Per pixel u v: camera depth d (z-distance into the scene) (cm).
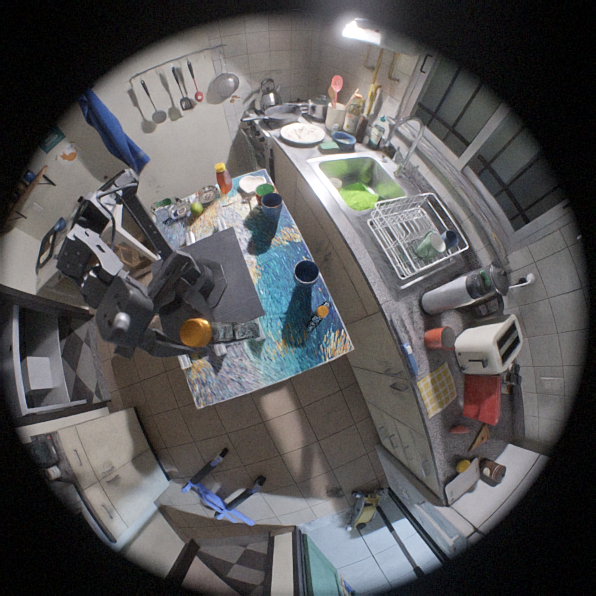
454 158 51.4
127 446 96.1
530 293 41.2
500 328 43.0
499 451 48.5
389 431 99.4
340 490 121.9
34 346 116.6
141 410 133.5
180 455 126.4
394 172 77.2
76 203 89.5
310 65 72.2
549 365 34.4
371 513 103.3
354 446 131.6
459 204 60.7
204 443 130.3
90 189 89.6
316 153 79.6
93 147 64.2
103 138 60.2
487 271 46.5
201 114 88.9
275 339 64.4
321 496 120.7
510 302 52.0
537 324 39.9
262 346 63.9
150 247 152.6
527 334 45.4
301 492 121.8
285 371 62.3
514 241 44.5
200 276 56.3
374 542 103.0
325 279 117.5
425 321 62.5
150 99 57.9
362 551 100.0
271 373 62.1
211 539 103.4
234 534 107.3
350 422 136.2
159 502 110.6
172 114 78.5
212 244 67.6
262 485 123.0
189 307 61.7
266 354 63.3
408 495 78.2
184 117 85.1
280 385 142.4
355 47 43.6
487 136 31.9
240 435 133.1
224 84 72.8
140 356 144.0
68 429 57.4
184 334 18.1
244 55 56.0
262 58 61.1
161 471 111.9
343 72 64.3
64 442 50.0
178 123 87.3
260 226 73.4
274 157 101.9
